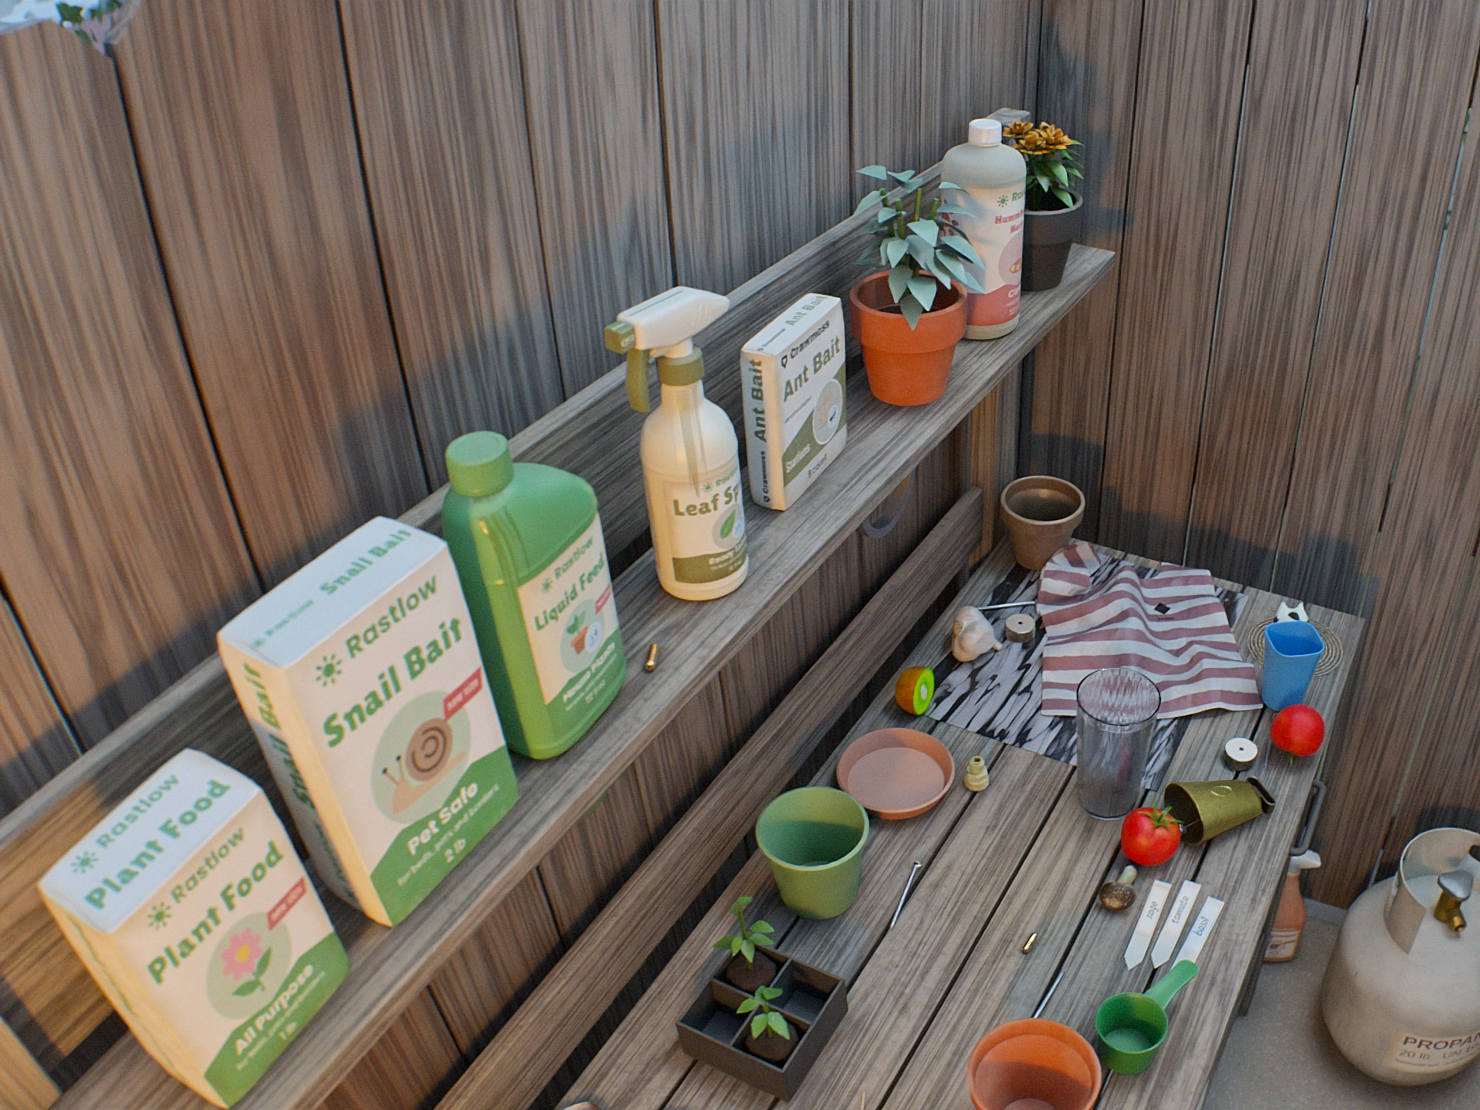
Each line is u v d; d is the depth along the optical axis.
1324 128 1.577
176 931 0.489
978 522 1.733
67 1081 0.591
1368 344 1.702
